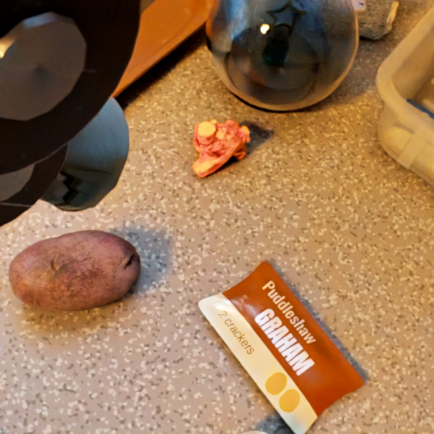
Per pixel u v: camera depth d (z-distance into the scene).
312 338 0.387
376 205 0.462
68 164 0.067
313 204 0.453
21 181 0.061
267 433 0.361
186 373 0.372
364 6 0.561
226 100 0.492
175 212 0.430
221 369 0.377
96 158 0.071
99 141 0.070
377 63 0.546
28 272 0.346
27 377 0.354
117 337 0.377
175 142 0.462
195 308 0.396
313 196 0.457
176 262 0.411
